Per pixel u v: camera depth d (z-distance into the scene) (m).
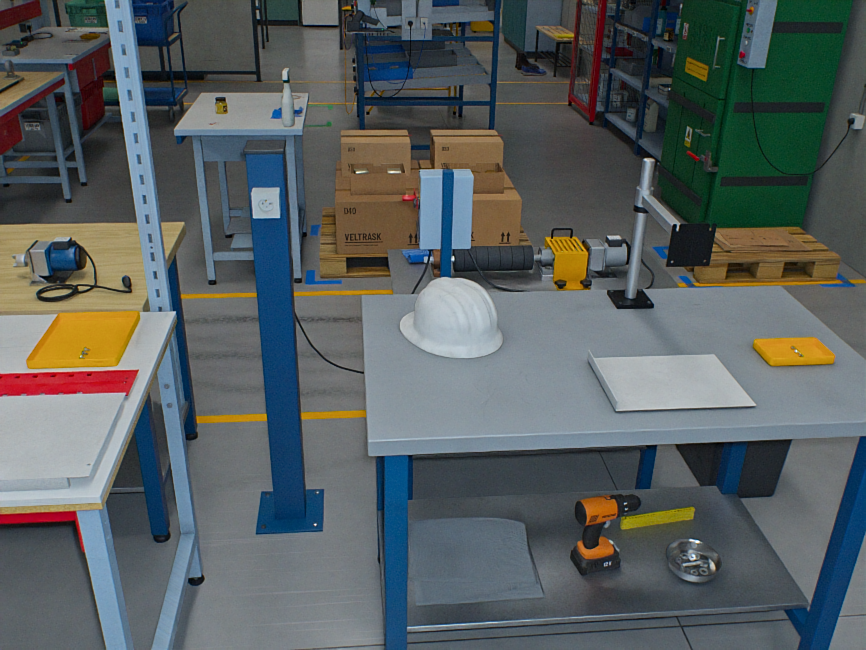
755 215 5.259
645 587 2.262
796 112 4.983
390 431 1.696
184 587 2.286
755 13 4.583
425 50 7.582
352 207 4.472
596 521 2.232
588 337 2.086
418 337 2.029
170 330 2.104
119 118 7.237
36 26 7.376
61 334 2.041
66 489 1.510
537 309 2.226
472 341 1.977
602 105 8.282
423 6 6.036
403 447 1.681
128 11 1.848
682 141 5.532
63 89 5.806
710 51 5.070
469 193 2.370
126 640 1.711
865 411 1.799
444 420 1.736
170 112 7.800
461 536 2.381
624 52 7.930
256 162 2.259
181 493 2.384
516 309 2.224
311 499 2.900
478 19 6.218
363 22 5.819
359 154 4.804
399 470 1.760
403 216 4.522
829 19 4.759
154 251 2.099
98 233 2.812
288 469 2.714
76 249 2.435
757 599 2.231
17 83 5.046
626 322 2.166
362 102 6.298
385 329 2.104
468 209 2.391
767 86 4.897
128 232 2.826
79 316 2.111
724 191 5.166
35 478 1.494
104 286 2.387
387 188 4.548
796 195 5.225
